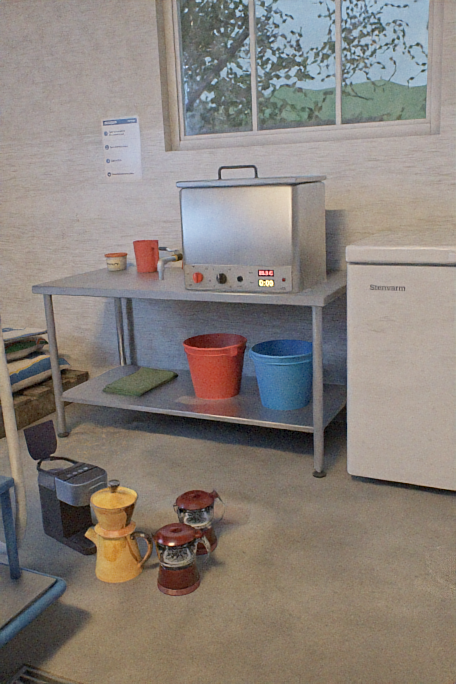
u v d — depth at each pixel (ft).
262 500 7.612
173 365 10.875
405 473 7.539
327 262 9.357
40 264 11.546
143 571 6.351
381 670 4.966
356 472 7.794
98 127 10.403
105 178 10.571
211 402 9.050
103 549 6.203
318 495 7.667
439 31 8.246
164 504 7.625
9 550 5.264
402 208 8.749
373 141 8.702
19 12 10.511
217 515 7.324
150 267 9.892
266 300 7.720
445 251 6.768
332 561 6.369
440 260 6.812
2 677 5.074
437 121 8.501
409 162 8.576
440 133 8.337
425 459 7.399
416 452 7.424
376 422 7.540
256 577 6.174
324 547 6.611
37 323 11.897
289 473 8.257
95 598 5.976
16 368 10.401
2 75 10.936
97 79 10.208
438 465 7.352
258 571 6.265
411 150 8.530
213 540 6.654
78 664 5.172
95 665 5.153
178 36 9.739
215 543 6.675
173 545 5.835
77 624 5.638
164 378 10.015
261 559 6.457
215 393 9.122
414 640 5.262
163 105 9.896
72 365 11.785
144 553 6.653
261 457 8.756
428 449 7.357
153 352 10.981
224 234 7.854
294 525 7.045
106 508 6.027
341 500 7.527
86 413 10.706
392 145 8.614
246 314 10.089
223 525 7.112
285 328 9.872
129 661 5.179
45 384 10.962
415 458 7.446
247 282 7.849
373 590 5.906
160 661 5.164
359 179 8.895
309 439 9.266
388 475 7.632
